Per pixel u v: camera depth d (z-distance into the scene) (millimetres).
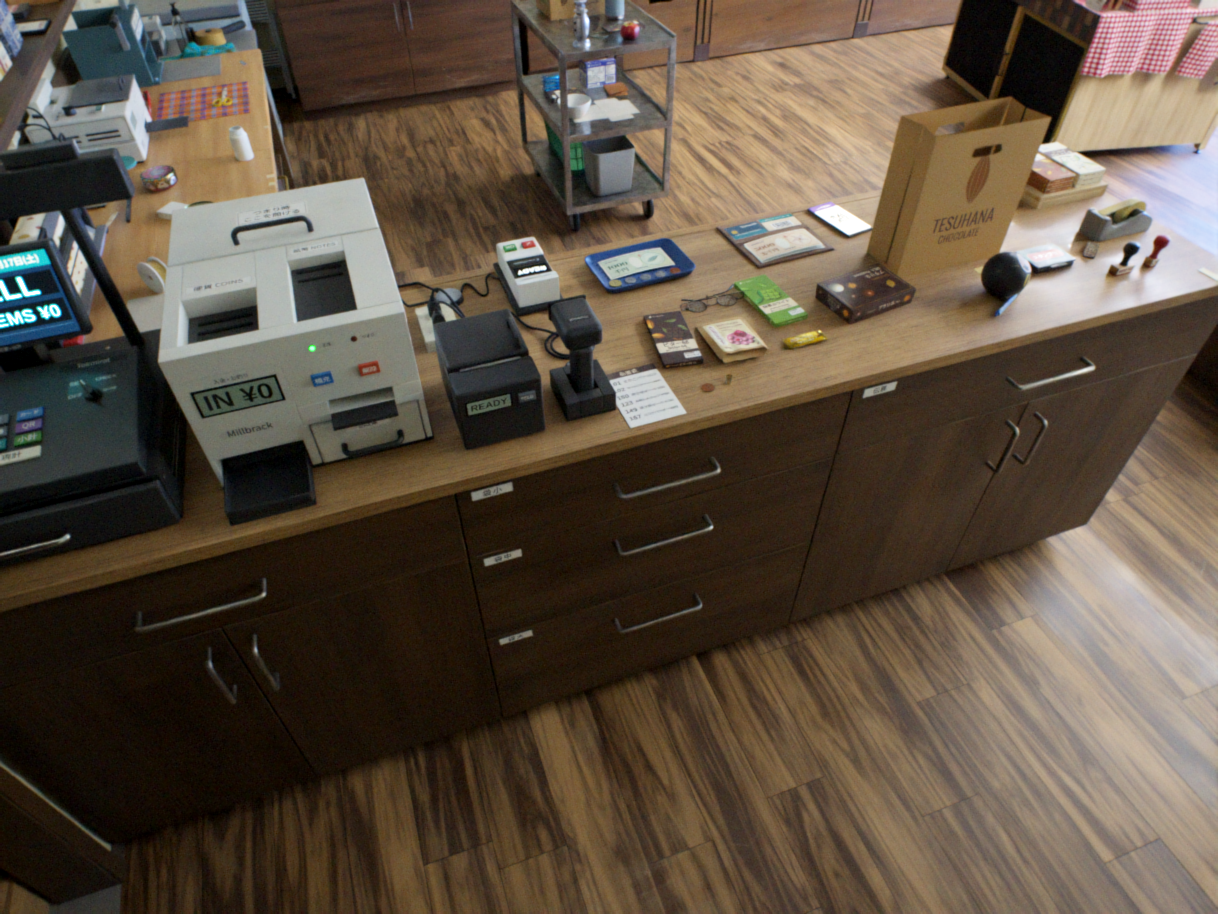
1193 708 1892
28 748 1357
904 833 1706
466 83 4680
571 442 1313
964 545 2030
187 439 1340
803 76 4918
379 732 1698
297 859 1695
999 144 1619
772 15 5106
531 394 1257
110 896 1647
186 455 1312
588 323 1265
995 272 1539
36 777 1417
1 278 1149
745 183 3898
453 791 1793
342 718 1615
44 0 2203
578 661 1775
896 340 1493
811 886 1635
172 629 1279
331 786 1807
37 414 1159
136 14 2681
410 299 1628
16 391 1189
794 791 1776
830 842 1696
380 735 1707
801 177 3932
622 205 3763
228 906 1632
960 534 1981
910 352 1465
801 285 1633
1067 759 1812
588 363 1310
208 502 1234
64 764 1419
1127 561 2209
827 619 2097
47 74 2496
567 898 1630
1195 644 2016
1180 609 2092
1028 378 1614
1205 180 3826
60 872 1558
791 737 1866
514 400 1261
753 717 1905
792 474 1564
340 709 1591
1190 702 1904
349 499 1232
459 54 4559
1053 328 1514
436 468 1277
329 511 1215
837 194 3796
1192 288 1596
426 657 1568
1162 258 1679
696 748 1853
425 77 4582
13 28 1920
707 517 1549
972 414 1635
